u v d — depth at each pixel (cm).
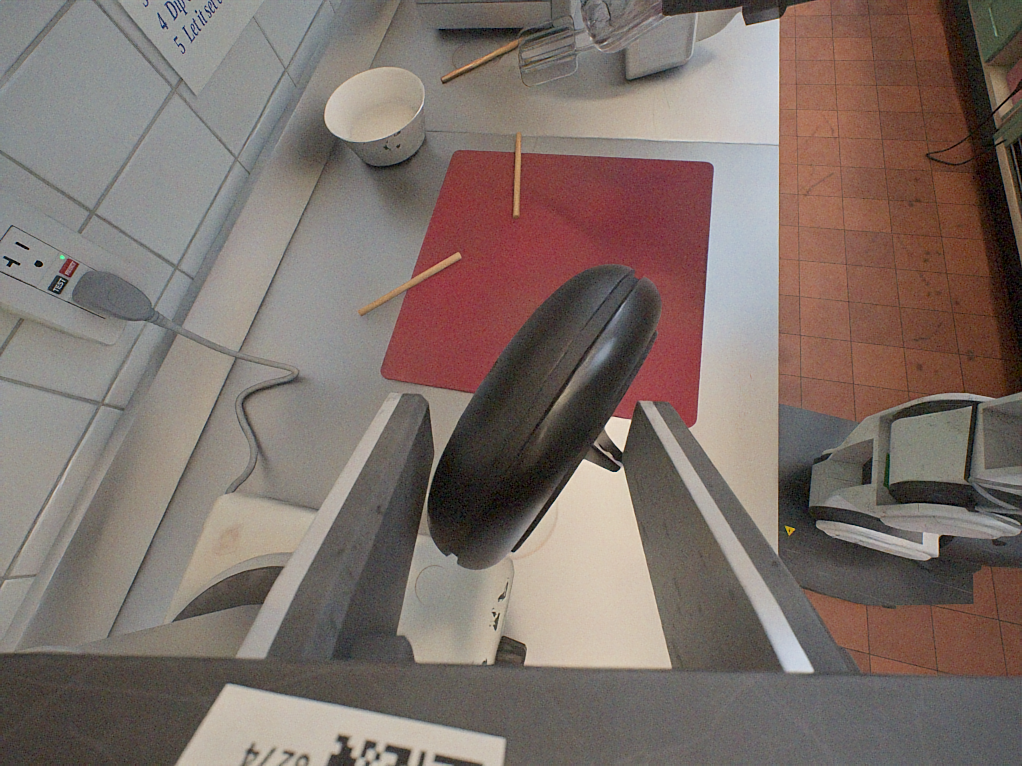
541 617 34.2
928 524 57.2
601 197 48.0
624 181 48.4
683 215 45.7
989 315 126.0
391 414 8.2
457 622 28.8
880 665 100.4
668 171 48.1
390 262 49.1
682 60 51.4
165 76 38.0
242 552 32.4
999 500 48.6
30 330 31.6
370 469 6.6
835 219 144.1
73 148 32.4
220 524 33.5
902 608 103.7
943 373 121.9
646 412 8.6
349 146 51.7
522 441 6.6
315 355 45.9
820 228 143.6
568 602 34.3
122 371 38.4
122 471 37.0
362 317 46.9
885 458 66.8
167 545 40.5
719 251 44.0
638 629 33.0
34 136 30.2
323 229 52.3
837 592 92.6
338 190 54.4
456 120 56.1
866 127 155.9
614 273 8.0
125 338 38.1
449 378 42.5
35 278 28.9
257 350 47.2
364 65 60.9
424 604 29.5
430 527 8.3
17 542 32.9
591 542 35.7
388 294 46.2
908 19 172.0
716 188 46.8
